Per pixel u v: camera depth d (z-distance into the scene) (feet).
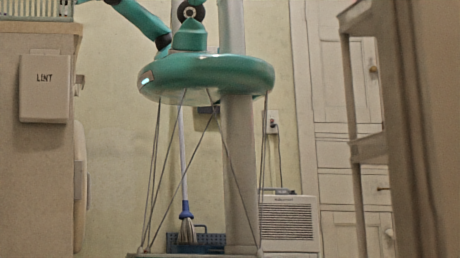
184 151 10.852
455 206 3.585
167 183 11.131
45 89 6.593
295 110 11.452
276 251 10.041
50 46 6.986
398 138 4.005
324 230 10.937
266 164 11.233
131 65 11.577
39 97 6.576
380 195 11.087
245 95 8.895
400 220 4.032
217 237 10.755
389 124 4.180
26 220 6.581
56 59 6.658
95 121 11.344
